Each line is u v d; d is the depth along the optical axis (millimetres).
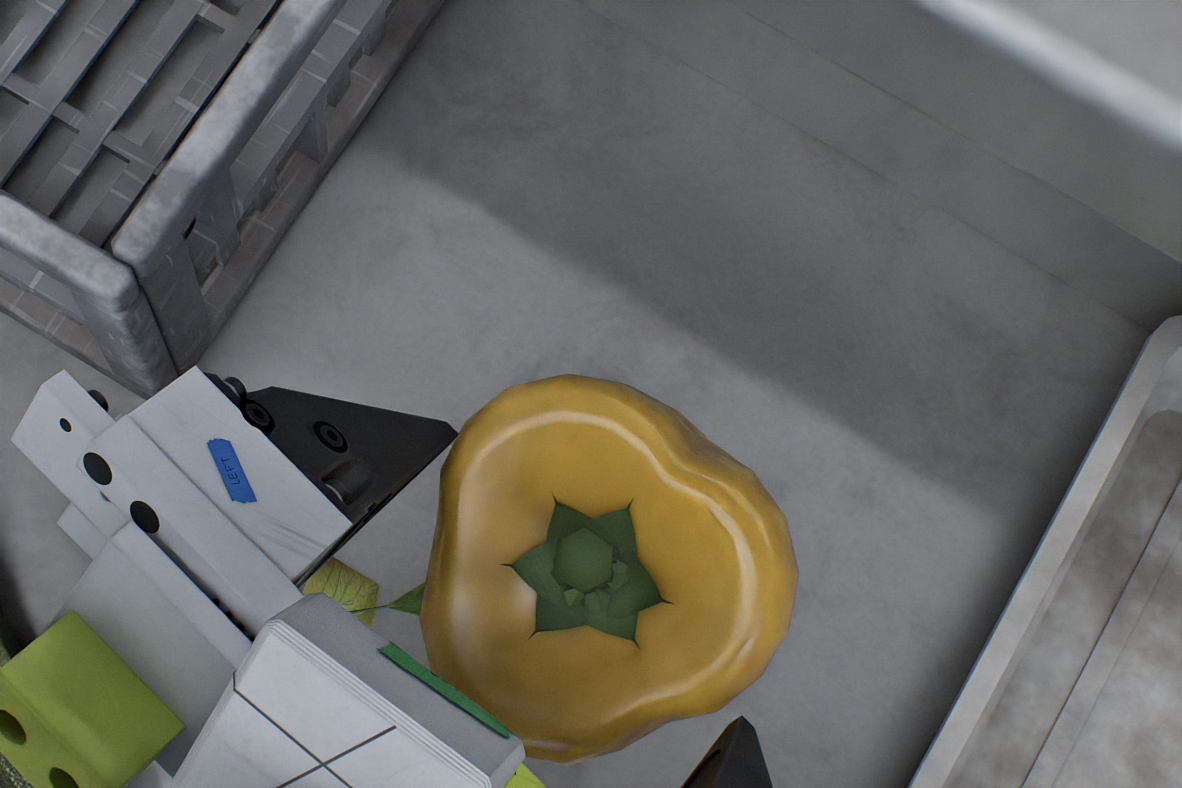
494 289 596
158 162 593
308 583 562
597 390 365
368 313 593
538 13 626
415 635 562
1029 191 563
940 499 577
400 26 600
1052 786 548
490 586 371
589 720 361
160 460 310
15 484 575
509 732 225
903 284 598
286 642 220
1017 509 576
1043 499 577
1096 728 554
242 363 588
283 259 598
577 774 550
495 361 589
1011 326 594
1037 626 563
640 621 365
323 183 607
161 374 544
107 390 584
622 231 603
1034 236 585
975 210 593
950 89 137
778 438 582
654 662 361
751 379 588
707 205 606
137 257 472
